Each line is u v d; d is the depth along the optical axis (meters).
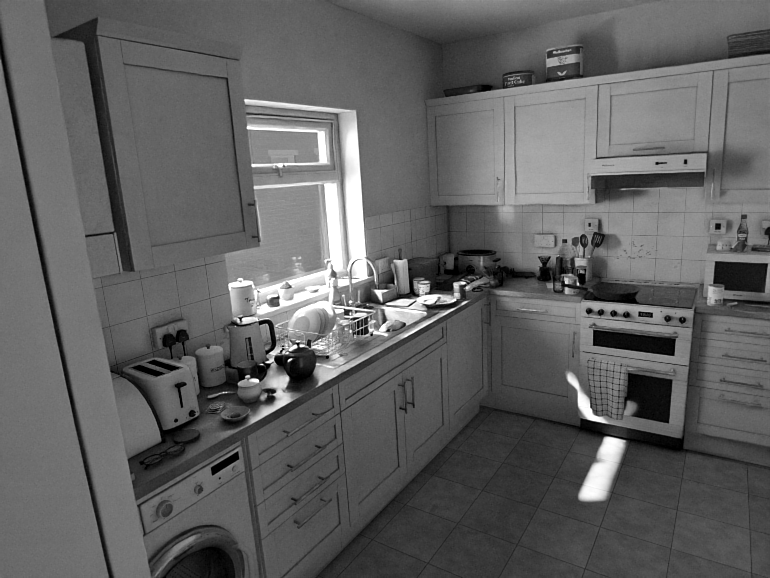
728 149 2.761
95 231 1.533
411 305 3.119
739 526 2.349
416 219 3.701
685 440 3.005
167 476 1.465
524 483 2.788
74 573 0.221
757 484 2.641
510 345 3.447
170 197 1.732
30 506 0.204
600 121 3.082
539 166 3.352
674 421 2.913
